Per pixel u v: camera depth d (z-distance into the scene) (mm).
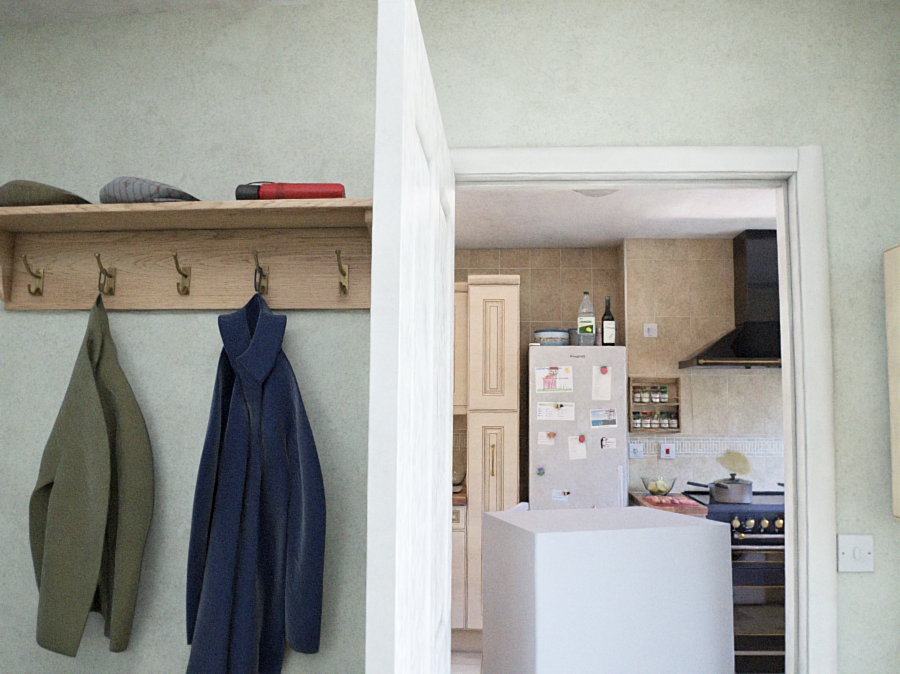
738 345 3935
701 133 1682
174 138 1788
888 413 1589
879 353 1602
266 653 1601
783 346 1723
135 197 1558
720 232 4205
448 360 1565
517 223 4065
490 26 1748
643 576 1827
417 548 1029
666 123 1691
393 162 849
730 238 4353
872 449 1584
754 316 4052
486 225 4121
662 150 1668
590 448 3982
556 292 4688
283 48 1786
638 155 1672
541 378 4039
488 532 2184
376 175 849
